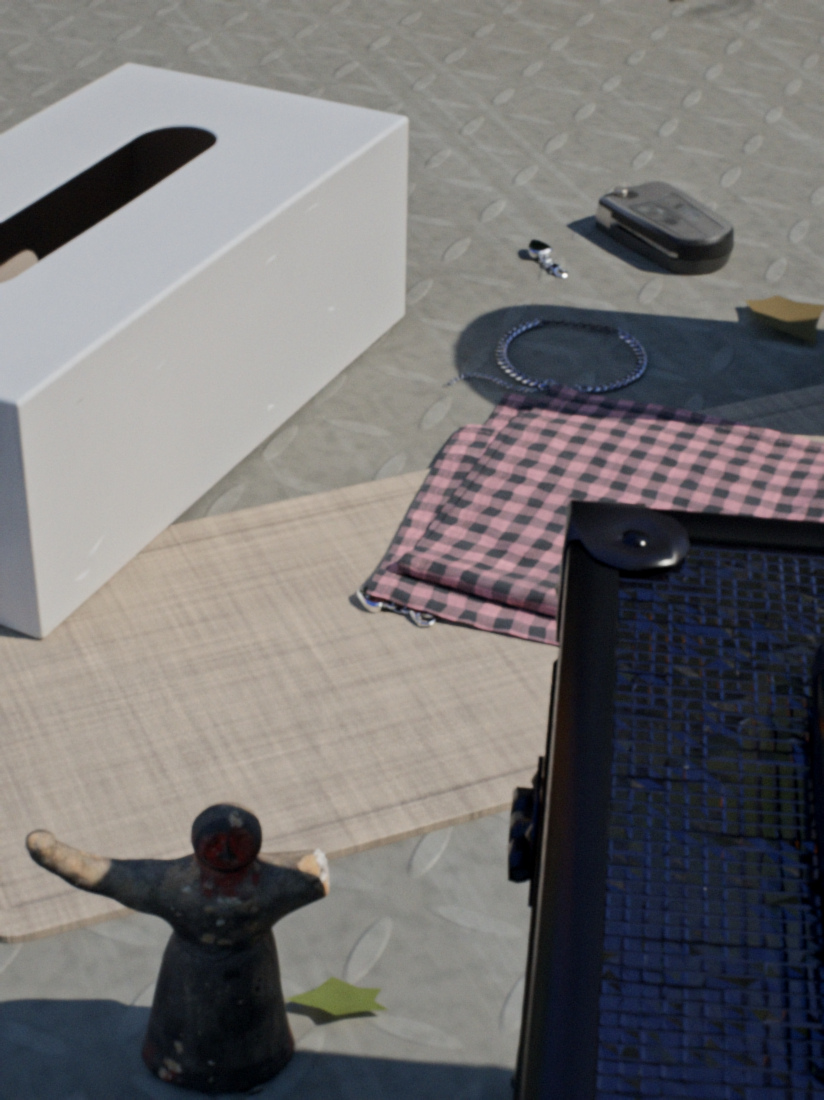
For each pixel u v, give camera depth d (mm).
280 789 599
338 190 757
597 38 1129
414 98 1046
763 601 384
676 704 358
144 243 694
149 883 472
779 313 854
